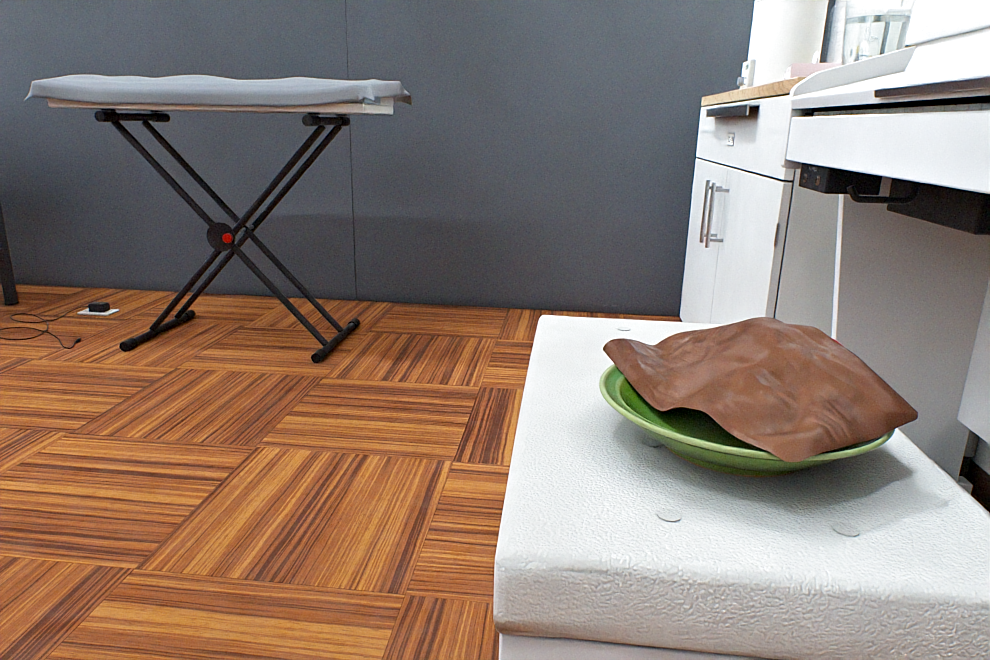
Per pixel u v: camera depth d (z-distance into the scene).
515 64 2.506
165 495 1.348
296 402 1.804
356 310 2.689
